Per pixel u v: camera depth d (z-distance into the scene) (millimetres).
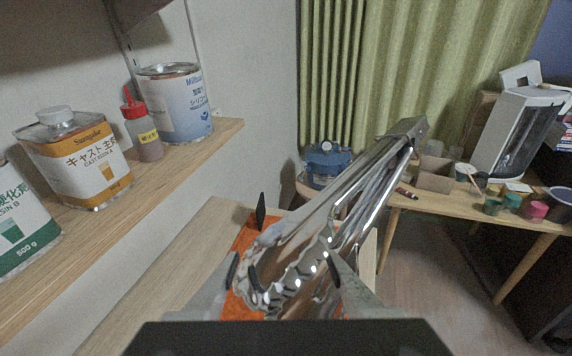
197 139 482
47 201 355
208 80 702
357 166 200
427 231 1580
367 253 582
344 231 210
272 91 1163
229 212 727
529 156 1014
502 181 1070
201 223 697
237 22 799
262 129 1116
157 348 68
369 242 608
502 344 1055
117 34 434
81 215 325
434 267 1371
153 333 73
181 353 66
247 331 73
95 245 281
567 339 982
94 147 310
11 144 329
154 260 605
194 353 66
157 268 583
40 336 395
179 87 423
